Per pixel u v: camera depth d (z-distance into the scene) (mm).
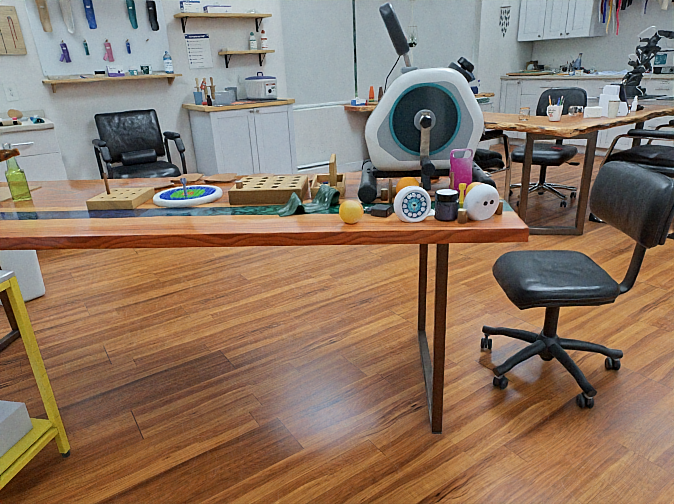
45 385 1550
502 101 6701
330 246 3425
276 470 1561
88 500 1488
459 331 2293
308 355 2164
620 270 2839
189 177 2076
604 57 6070
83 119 3993
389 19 1568
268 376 2032
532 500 1415
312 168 5267
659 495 1413
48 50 3721
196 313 2583
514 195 4426
